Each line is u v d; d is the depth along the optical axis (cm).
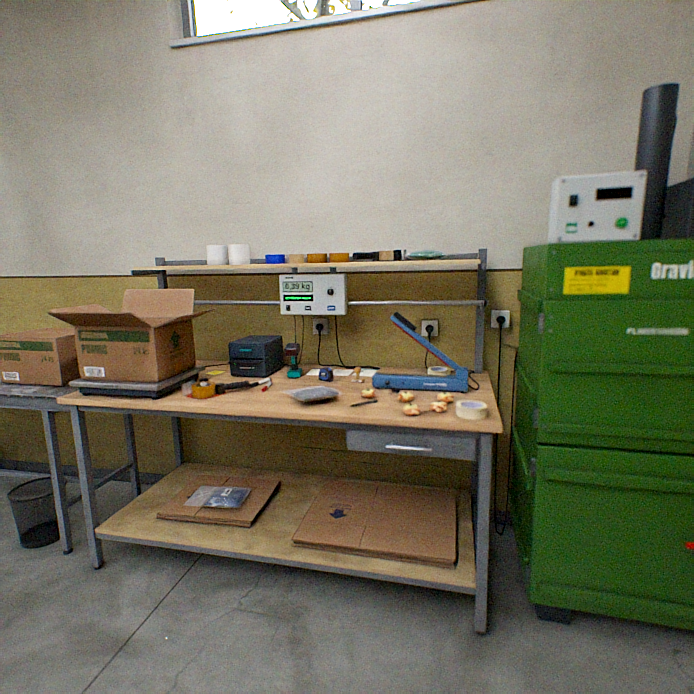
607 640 173.9
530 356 187.8
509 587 201.4
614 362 156.8
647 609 166.6
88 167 269.5
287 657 168.8
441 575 178.3
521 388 211.1
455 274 229.8
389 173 228.4
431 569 181.8
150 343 191.8
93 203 273.3
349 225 238.3
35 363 230.1
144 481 303.1
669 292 151.1
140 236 269.8
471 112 214.3
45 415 218.6
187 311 219.5
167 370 200.3
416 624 182.3
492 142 214.5
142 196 264.5
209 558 225.5
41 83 266.5
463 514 219.8
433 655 168.2
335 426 175.4
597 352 157.5
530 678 158.9
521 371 200.9
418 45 214.6
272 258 228.8
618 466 161.5
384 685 157.1
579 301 155.9
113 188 268.1
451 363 195.4
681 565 162.7
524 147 211.7
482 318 221.0
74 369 234.9
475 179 219.3
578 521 168.6
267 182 244.7
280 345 244.7
